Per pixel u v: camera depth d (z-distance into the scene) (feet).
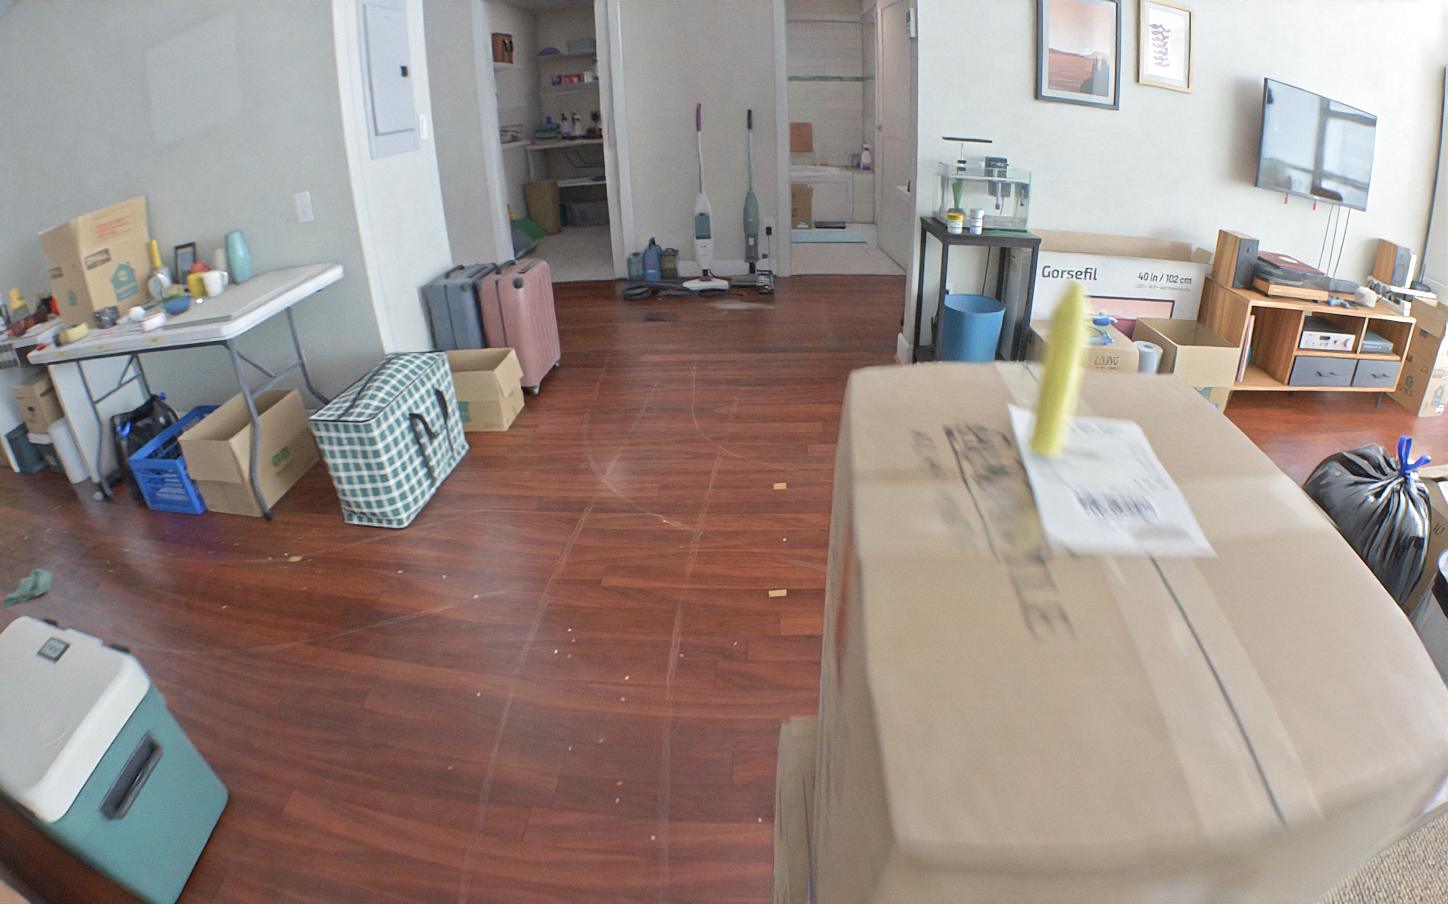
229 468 5.952
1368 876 1.888
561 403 8.709
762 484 6.745
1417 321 6.873
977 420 1.117
